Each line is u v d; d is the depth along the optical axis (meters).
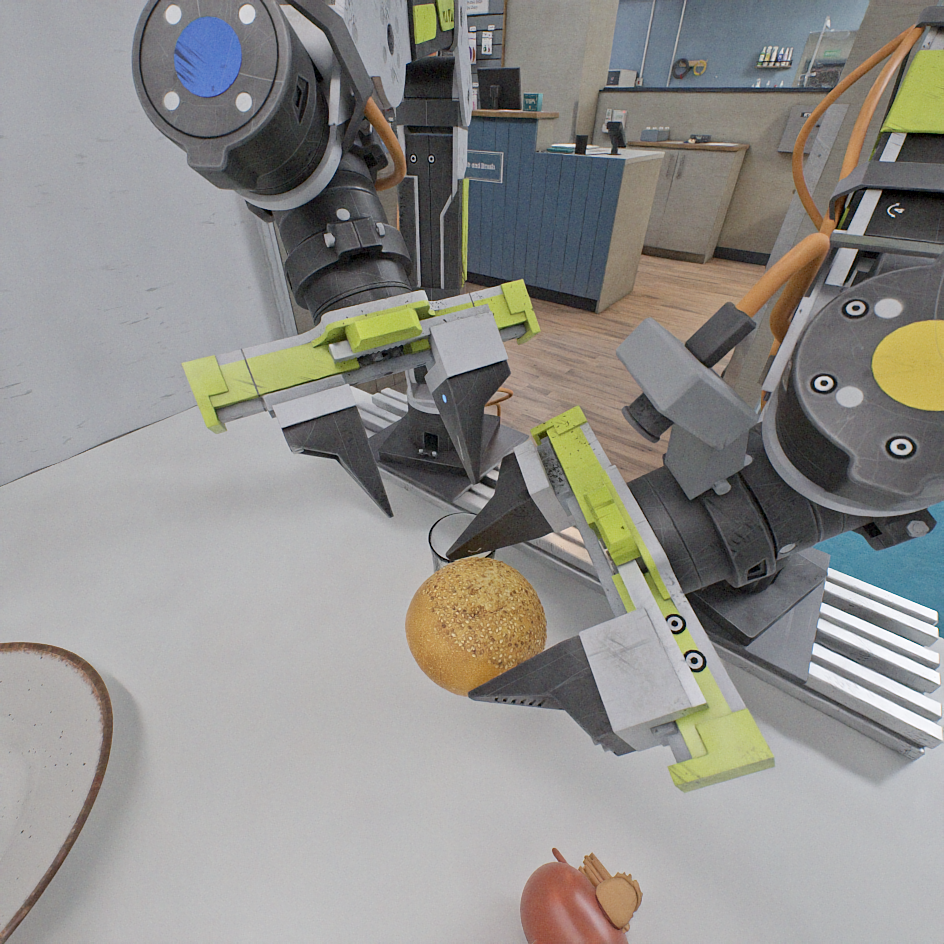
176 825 0.361
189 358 0.816
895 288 0.131
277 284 0.866
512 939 0.314
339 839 0.356
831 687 0.415
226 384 0.224
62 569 0.554
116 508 0.637
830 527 0.183
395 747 0.407
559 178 2.950
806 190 0.356
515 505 0.245
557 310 3.314
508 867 0.344
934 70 0.244
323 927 0.318
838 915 0.326
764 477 0.182
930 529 0.174
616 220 2.920
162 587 0.536
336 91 0.192
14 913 0.278
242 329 0.870
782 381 0.147
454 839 0.357
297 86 0.173
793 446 0.156
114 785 0.381
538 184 3.044
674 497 0.193
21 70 0.540
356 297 0.228
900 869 0.346
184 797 0.375
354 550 0.584
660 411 0.139
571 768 0.396
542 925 0.283
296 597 0.528
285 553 0.578
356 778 0.388
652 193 3.234
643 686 0.166
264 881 0.336
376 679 0.454
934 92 0.237
